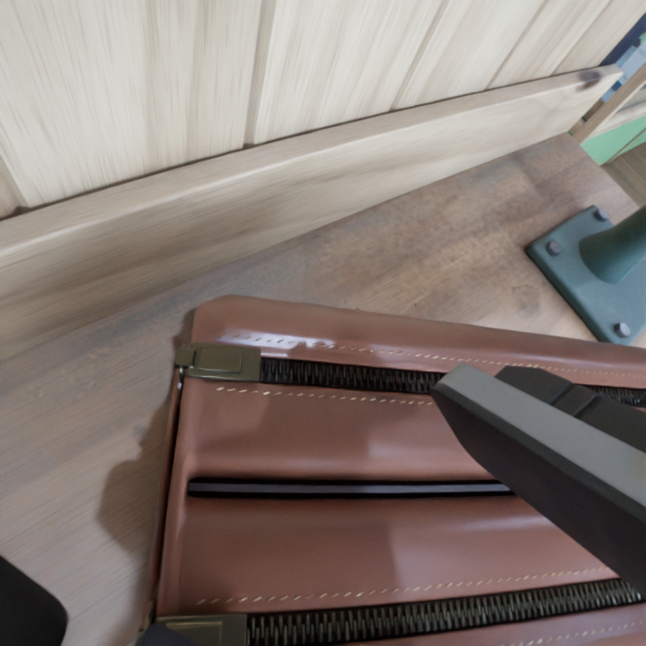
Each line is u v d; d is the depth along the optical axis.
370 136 0.252
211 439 0.123
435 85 0.277
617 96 1.129
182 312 0.262
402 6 0.195
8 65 0.120
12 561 0.183
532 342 0.178
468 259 0.356
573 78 0.389
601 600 0.135
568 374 0.175
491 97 0.320
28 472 0.201
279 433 0.128
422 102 0.286
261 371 0.138
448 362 0.159
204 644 0.097
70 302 0.212
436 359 0.158
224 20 0.150
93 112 0.151
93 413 0.222
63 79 0.134
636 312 0.373
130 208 0.182
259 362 0.135
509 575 0.130
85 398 0.224
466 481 0.258
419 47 0.235
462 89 0.303
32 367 0.223
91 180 0.177
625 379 0.184
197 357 0.130
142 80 0.151
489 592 0.127
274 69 0.185
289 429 0.130
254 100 0.197
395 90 0.255
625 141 1.926
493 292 0.348
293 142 0.230
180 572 0.106
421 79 0.260
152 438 0.225
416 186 0.370
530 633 0.123
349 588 0.116
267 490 0.130
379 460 0.135
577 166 0.487
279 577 0.111
